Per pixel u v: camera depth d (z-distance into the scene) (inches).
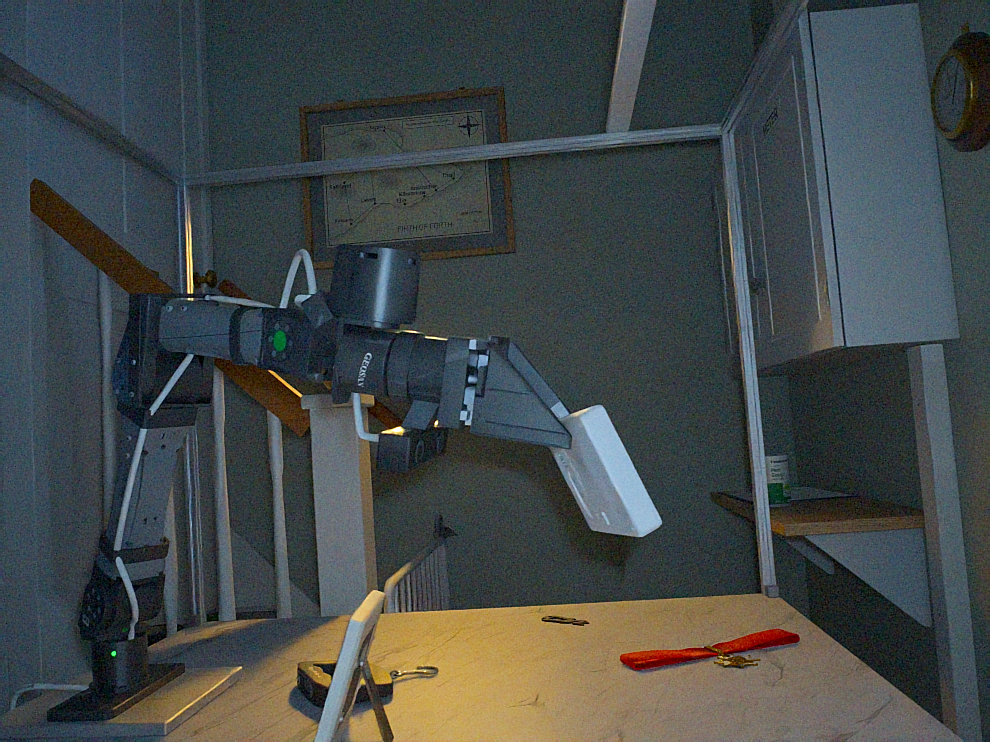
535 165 97.32
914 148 53.10
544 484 94.40
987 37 45.46
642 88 96.95
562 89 97.75
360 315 27.38
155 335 34.57
